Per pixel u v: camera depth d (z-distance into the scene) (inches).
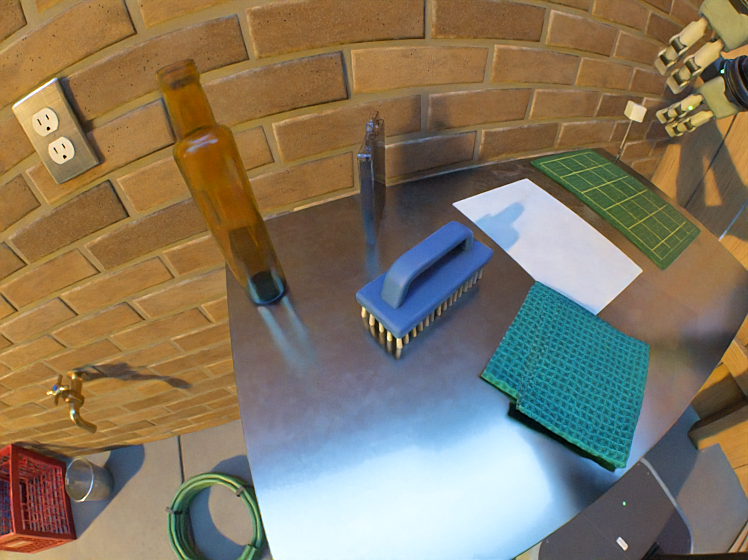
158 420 29.61
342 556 6.56
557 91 15.98
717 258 12.20
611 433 7.49
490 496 7.31
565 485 7.09
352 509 7.45
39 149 8.25
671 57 6.69
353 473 8.15
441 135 16.39
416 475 7.98
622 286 11.63
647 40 13.75
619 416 7.77
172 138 11.27
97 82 8.05
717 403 23.71
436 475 7.92
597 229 14.29
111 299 15.88
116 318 17.09
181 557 22.41
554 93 16.04
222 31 8.94
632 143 22.67
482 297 11.98
